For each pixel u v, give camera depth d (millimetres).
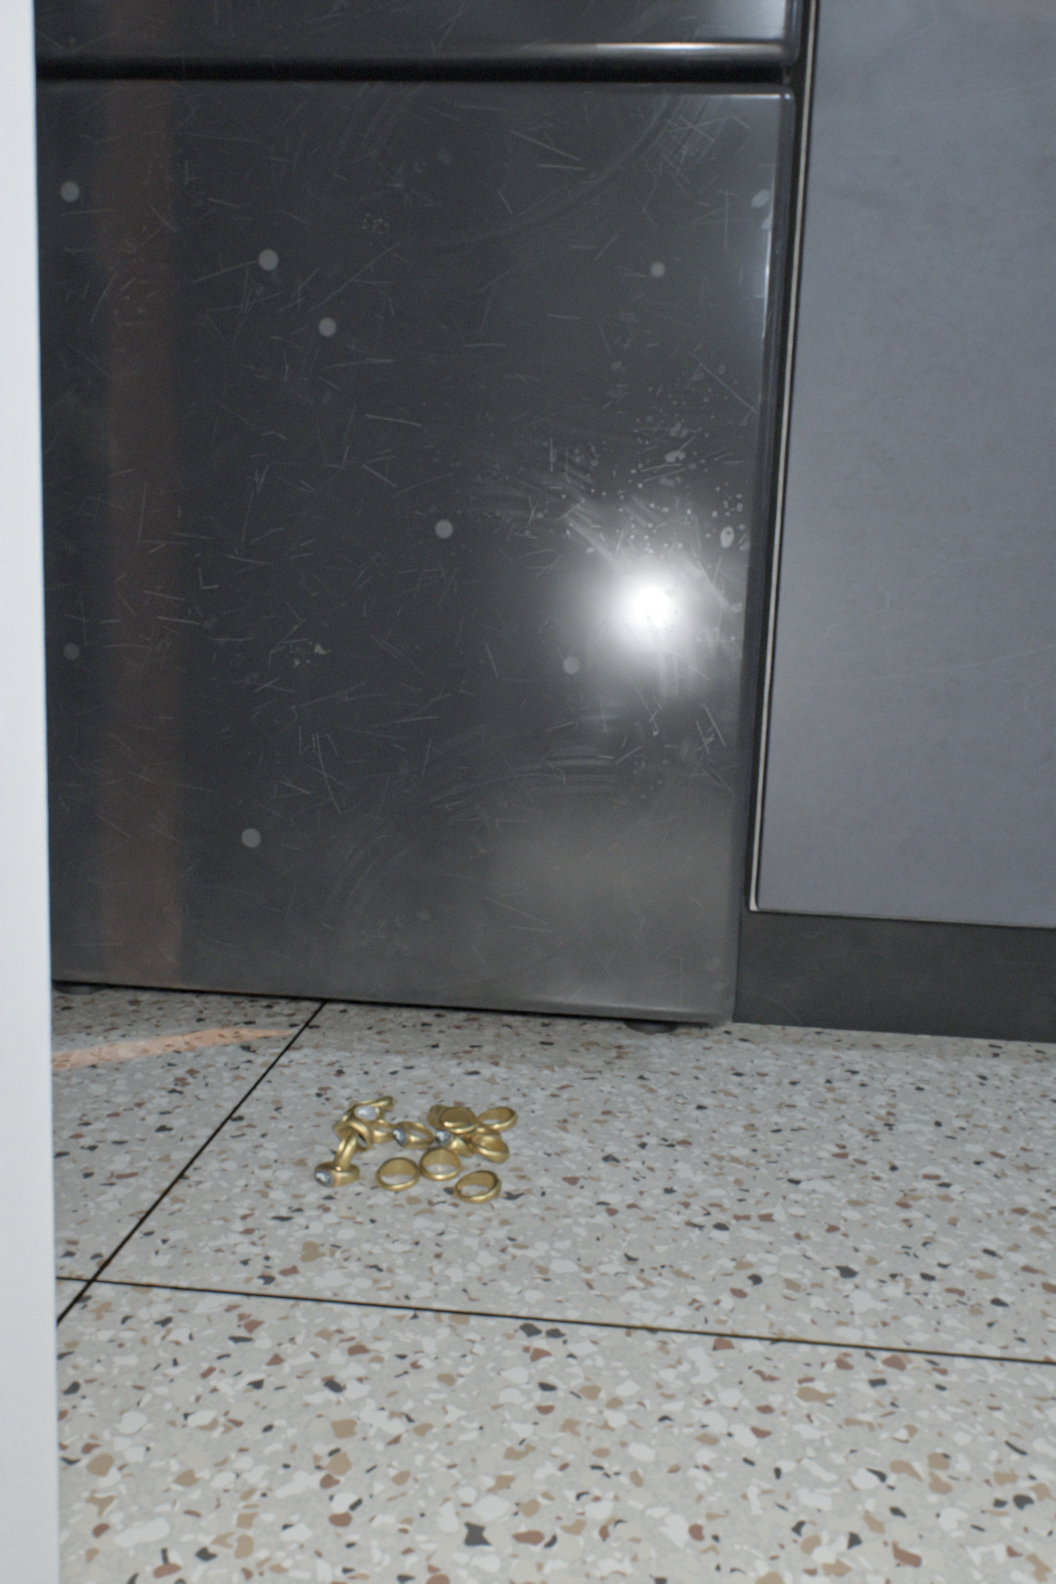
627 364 680
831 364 718
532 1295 499
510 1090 719
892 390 717
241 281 692
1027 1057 814
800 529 733
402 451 698
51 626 730
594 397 684
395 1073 739
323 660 719
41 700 246
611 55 661
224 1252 523
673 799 713
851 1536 372
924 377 715
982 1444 417
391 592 710
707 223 666
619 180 667
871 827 755
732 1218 572
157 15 675
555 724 712
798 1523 376
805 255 711
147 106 683
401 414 695
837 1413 431
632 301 675
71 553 723
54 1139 627
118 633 727
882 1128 685
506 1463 398
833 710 747
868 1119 697
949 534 726
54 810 746
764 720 771
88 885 752
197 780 736
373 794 728
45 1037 256
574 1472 395
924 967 845
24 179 230
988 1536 374
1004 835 749
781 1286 514
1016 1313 500
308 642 718
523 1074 746
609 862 721
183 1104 679
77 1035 782
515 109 666
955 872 754
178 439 708
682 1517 377
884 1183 616
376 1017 842
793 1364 459
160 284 696
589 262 674
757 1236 556
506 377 687
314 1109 679
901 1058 802
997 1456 411
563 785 717
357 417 697
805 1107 711
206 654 724
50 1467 270
